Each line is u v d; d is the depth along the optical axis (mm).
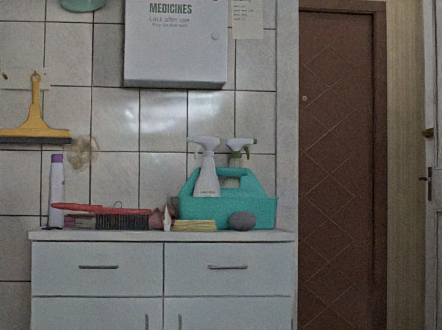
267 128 2450
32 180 2342
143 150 2393
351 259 4467
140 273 2002
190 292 2018
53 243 1975
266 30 2464
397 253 4478
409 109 4529
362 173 4501
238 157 2360
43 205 2343
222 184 2421
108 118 2383
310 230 4440
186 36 2292
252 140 2346
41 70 2343
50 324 1964
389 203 4485
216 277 2029
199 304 2019
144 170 2390
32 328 1958
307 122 4467
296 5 2468
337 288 4448
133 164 2387
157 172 2396
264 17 2465
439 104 3412
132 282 1998
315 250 4435
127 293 1995
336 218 4465
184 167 2408
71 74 2373
